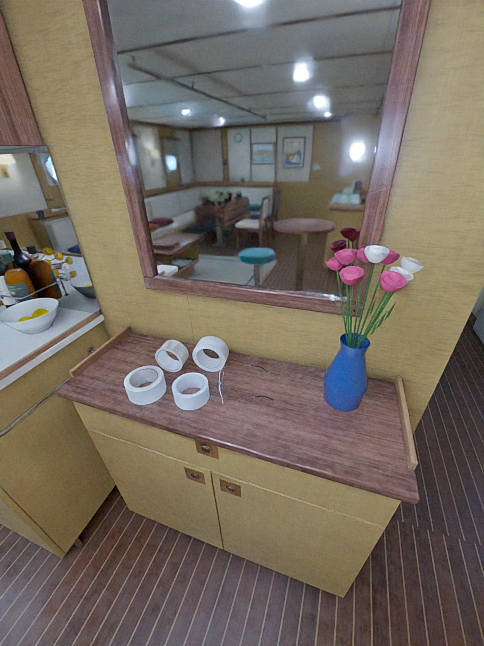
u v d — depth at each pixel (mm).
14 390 829
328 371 727
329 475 592
